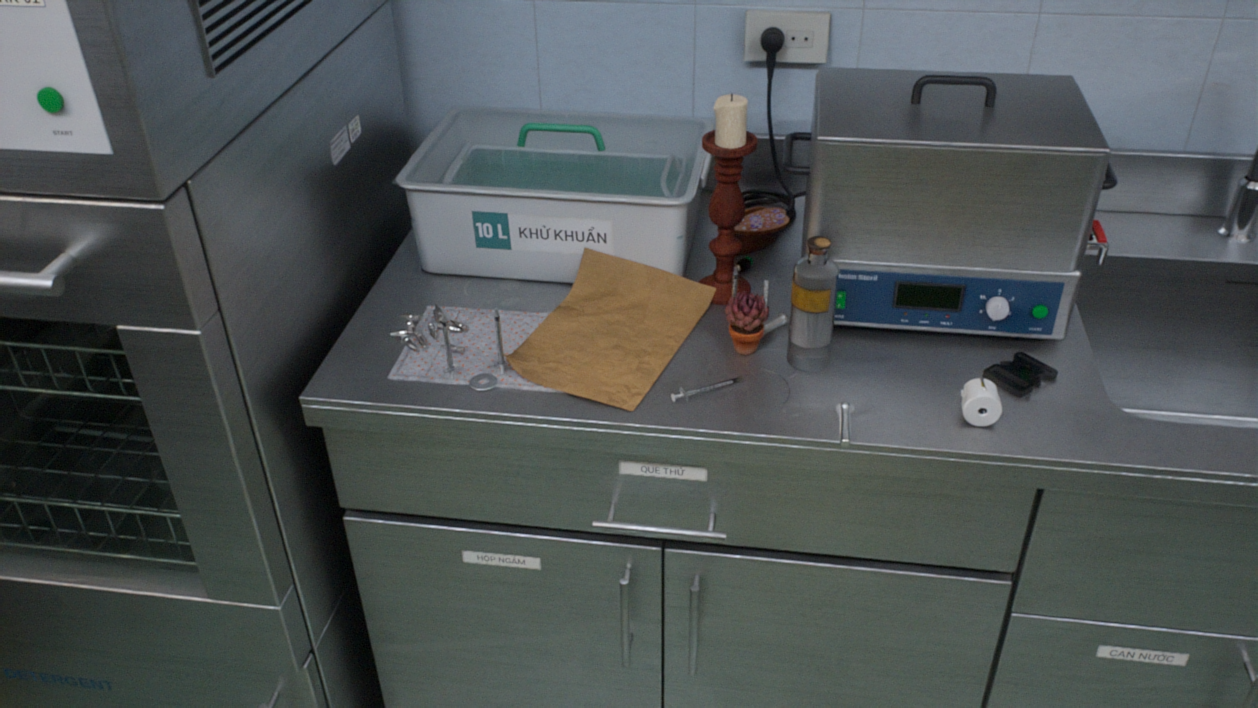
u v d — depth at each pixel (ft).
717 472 4.419
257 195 4.147
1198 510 4.150
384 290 5.095
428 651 5.363
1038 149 4.121
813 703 5.132
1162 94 5.281
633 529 4.477
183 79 3.589
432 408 4.336
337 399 4.397
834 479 4.344
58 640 5.012
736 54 5.498
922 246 4.408
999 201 4.247
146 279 3.729
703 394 4.374
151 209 3.560
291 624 4.755
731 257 4.870
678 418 4.248
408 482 4.725
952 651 4.790
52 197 3.617
